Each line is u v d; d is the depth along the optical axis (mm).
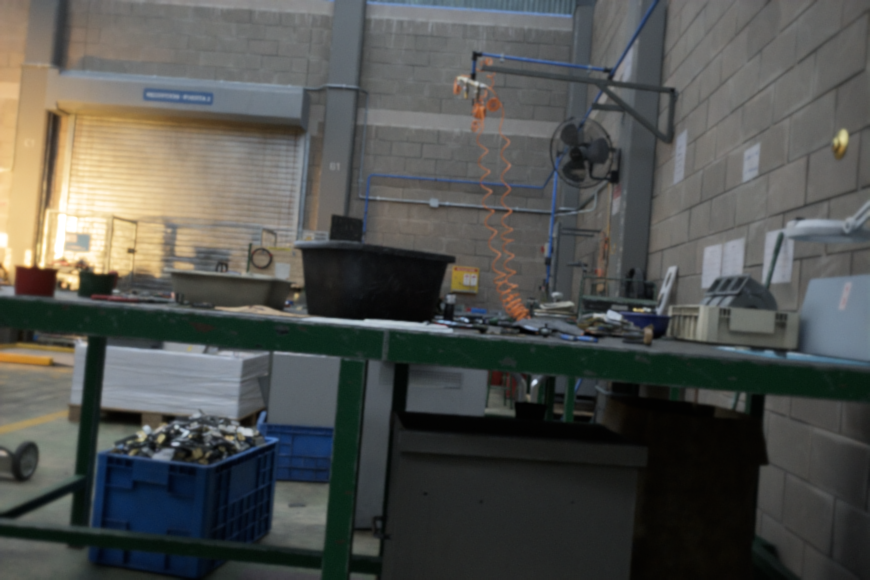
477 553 1678
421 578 1664
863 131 2565
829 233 1738
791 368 1456
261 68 10347
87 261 9789
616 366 1470
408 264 1870
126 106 9948
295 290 8131
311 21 10339
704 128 4423
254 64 10353
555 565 1697
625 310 4552
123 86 9949
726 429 2203
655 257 5362
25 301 1524
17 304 1524
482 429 1932
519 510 1690
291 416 3911
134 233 9920
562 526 1700
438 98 10235
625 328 1782
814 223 1760
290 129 10169
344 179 10042
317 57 10318
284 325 1500
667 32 5563
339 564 1482
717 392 3825
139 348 5271
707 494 2191
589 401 7024
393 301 1861
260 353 5732
